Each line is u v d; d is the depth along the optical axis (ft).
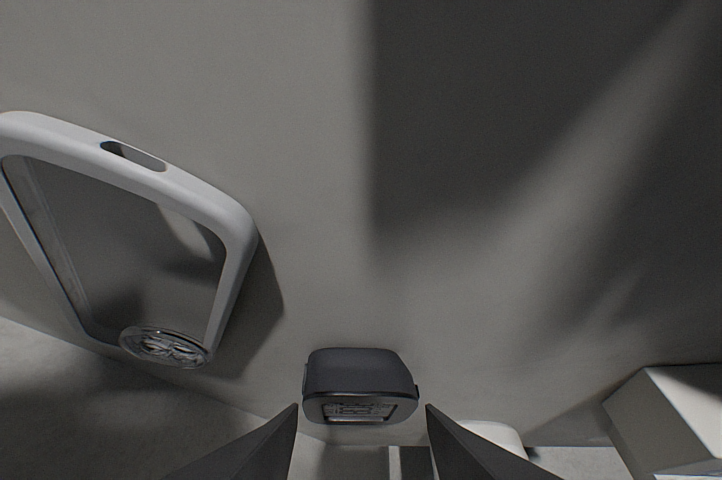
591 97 0.193
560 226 0.280
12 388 0.530
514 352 0.505
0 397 0.514
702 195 0.244
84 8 0.175
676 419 0.462
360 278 0.368
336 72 0.192
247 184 0.267
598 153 0.222
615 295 0.359
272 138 0.231
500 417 0.852
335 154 0.238
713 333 0.412
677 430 0.465
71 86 0.210
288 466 0.337
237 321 0.485
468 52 0.179
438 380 0.641
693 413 0.446
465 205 0.269
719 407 0.441
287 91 0.203
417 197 0.265
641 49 0.172
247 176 0.260
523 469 0.215
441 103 0.202
